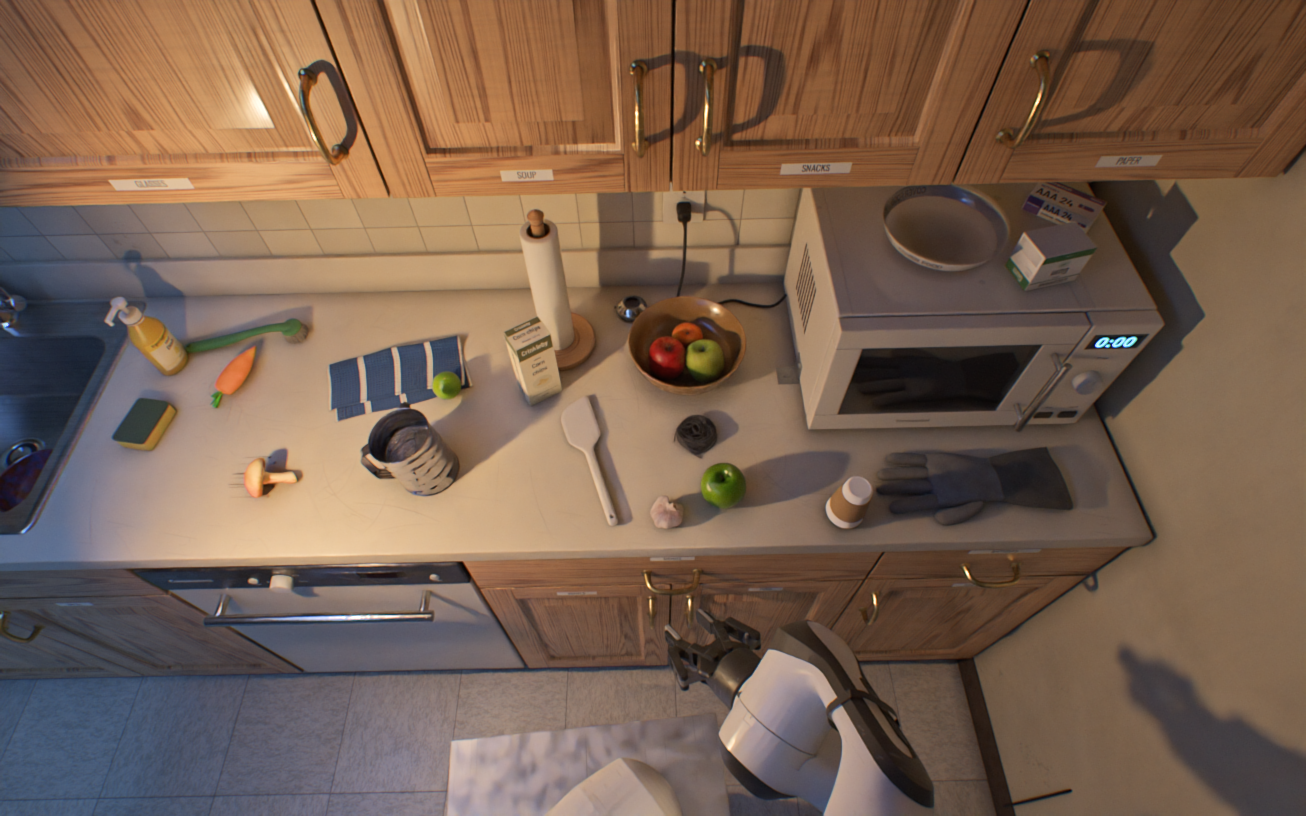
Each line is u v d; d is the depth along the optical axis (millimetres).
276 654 1725
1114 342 1078
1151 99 826
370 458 1274
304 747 1851
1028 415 1172
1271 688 959
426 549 1174
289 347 1423
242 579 1276
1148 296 1074
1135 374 1214
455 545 1178
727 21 742
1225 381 1025
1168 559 1146
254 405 1344
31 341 1455
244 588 1326
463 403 1339
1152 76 803
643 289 1497
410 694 1922
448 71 783
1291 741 931
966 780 1785
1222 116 851
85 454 1288
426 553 1171
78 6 719
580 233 1392
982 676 1806
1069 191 1163
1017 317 1057
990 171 906
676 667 920
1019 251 1074
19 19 729
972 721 1862
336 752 1844
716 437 1284
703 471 1249
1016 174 911
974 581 1265
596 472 1231
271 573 1254
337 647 1665
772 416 1312
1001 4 732
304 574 1260
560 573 1286
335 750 1846
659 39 756
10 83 786
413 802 1776
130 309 1283
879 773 548
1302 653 912
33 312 1484
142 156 873
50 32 740
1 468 1483
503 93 806
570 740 978
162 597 1356
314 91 799
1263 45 774
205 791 1797
